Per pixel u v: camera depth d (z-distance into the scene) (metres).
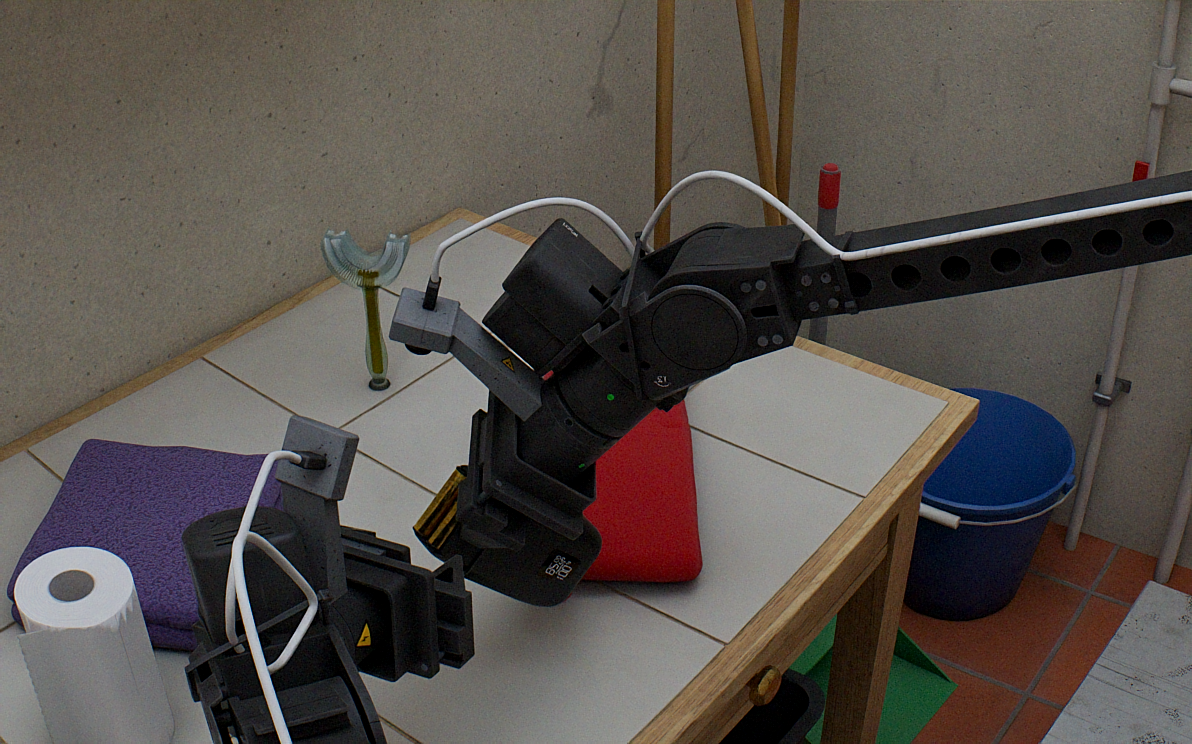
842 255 0.713
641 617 0.918
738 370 1.216
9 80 1.026
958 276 0.722
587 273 0.782
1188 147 1.787
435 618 0.706
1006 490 2.003
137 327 1.179
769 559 0.976
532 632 0.902
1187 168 1.795
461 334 0.788
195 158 1.202
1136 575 1.934
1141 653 0.990
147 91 1.144
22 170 1.051
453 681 0.853
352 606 0.688
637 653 0.883
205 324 1.247
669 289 0.726
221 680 0.633
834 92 2.119
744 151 2.034
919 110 2.035
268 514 0.664
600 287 0.780
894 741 1.649
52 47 1.055
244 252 1.272
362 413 1.146
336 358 1.223
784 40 1.930
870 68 2.068
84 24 1.077
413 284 1.351
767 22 2.009
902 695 1.728
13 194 1.047
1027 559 1.849
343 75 1.336
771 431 1.129
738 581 0.954
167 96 1.163
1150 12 1.774
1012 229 0.670
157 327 1.198
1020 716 1.678
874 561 1.151
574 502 0.794
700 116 1.909
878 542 1.146
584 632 0.903
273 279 1.310
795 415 1.150
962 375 2.109
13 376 1.073
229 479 0.993
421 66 1.427
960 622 1.866
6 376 1.067
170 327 1.211
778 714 1.283
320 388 1.177
